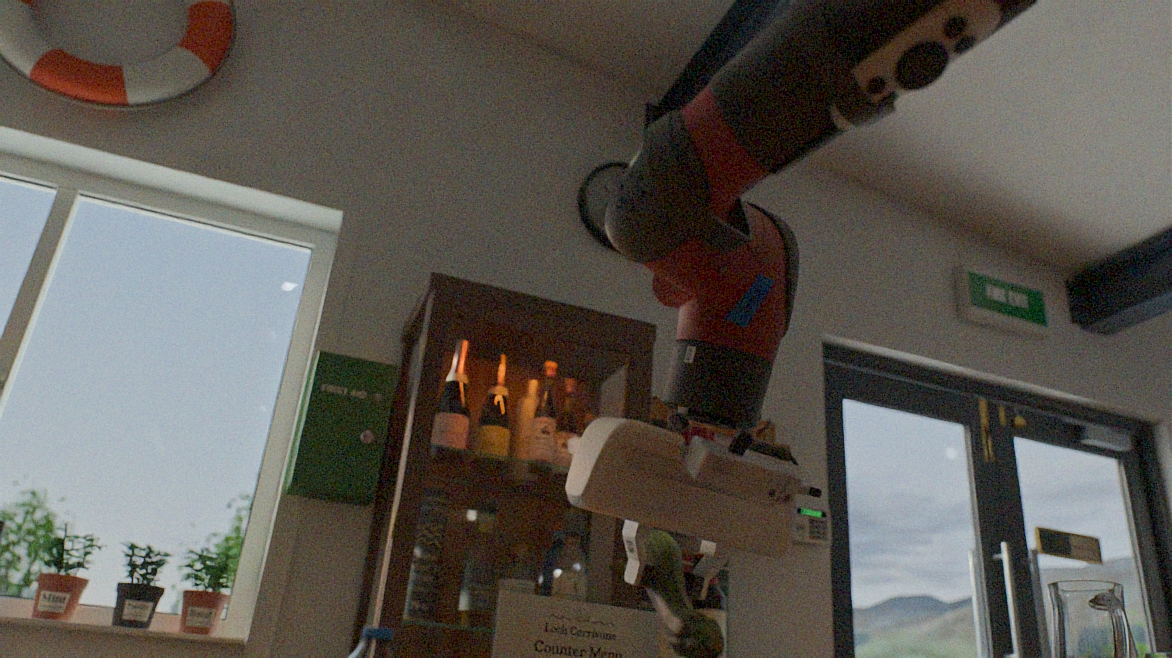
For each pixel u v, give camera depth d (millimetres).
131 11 2403
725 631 2074
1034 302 3262
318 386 2091
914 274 3156
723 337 671
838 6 513
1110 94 2639
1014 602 2818
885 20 500
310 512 2106
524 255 2584
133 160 2253
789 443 2690
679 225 592
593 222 2666
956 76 2687
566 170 2752
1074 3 2378
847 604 2664
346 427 2080
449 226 2527
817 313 2921
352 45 2627
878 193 3240
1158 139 2766
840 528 2754
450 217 2538
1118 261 3299
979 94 2735
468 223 2553
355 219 2418
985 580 2897
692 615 596
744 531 692
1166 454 3340
